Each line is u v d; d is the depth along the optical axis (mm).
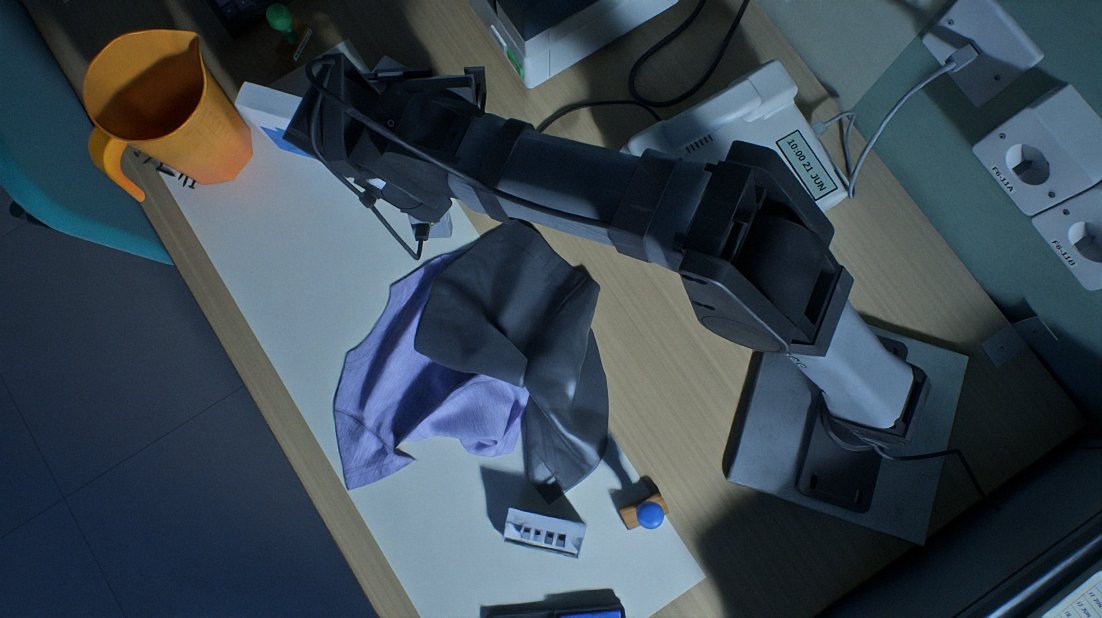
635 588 740
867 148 671
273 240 812
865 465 736
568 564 745
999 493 787
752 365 779
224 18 839
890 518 736
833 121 805
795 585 739
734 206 397
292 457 770
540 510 755
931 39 658
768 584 739
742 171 402
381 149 530
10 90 822
